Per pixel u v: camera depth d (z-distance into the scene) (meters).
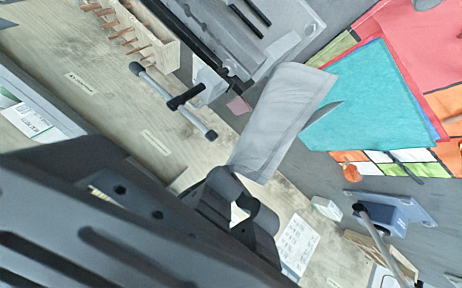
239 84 0.250
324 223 0.753
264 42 0.287
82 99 0.514
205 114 0.660
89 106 0.516
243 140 0.164
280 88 0.189
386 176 0.357
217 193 0.071
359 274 0.758
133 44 0.520
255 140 0.156
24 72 0.444
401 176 0.332
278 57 0.213
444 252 0.429
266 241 0.071
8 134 0.432
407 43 0.186
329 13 0.210
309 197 0.735
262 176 0.126
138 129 0.554
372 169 0.365
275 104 0.177
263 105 0.185
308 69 0.193
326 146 0.398
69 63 0.524
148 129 0.566
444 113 0.212
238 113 0.544
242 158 0.146
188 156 0.595
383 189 0.394
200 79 0.192
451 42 0.166
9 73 0.329
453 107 0.202
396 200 0.380
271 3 0.234
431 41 0.174
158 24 0.445
